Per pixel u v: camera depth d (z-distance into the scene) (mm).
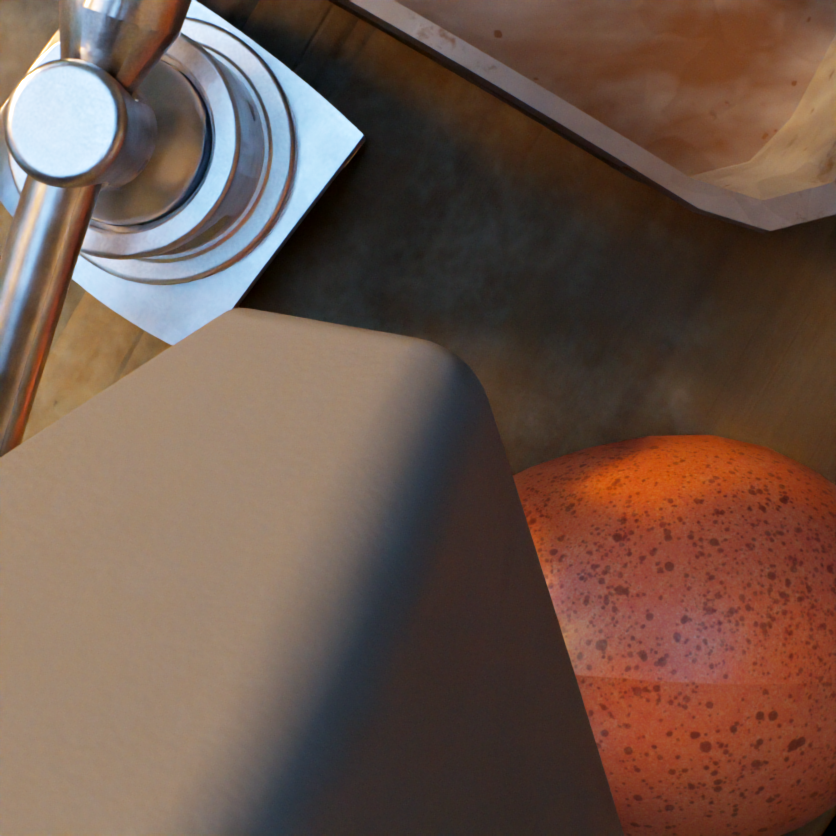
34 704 52
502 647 73
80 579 60
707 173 216
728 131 220
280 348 77
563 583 176
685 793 173
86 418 74
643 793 174
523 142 223
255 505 63
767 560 173
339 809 51
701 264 226
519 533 80
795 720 170
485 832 67
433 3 217
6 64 217
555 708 84
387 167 222
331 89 220
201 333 81
